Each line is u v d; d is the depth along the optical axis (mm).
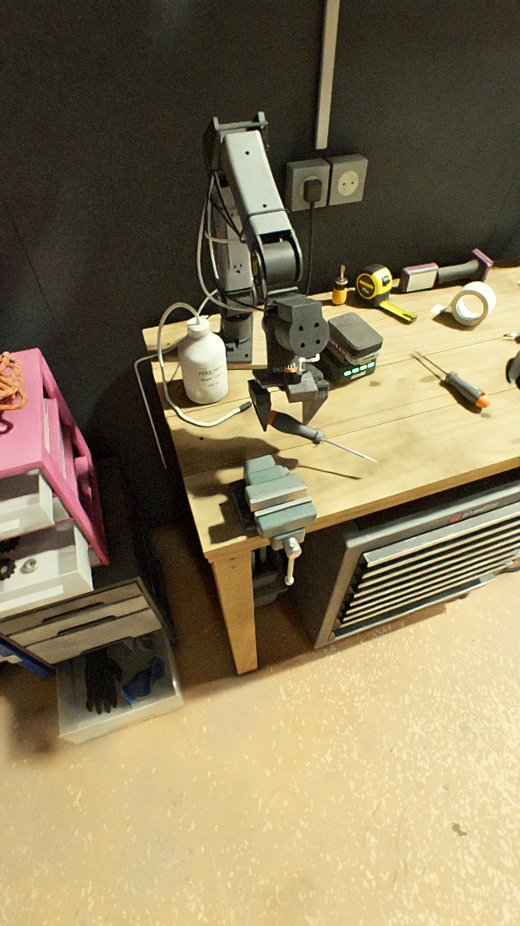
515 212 1201
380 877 1151
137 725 1384
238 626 1081
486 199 1141
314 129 888
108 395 1235
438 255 1231
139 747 1347
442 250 1223
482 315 1031
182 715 1401
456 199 1114
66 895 1134
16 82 693
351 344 861
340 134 911
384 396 922
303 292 1183
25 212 837
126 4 665
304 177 912
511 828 1208
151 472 1548
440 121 953
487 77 912
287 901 1124
